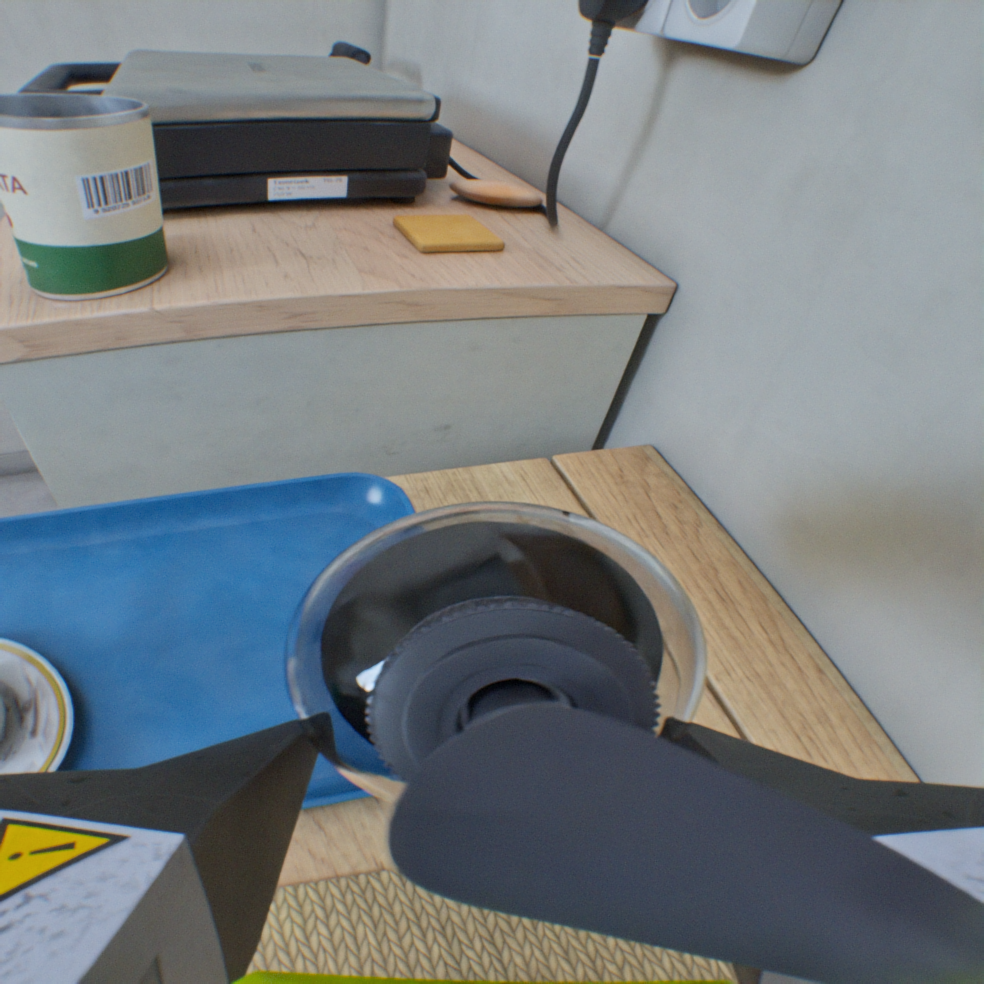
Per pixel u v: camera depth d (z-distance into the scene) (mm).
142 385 341
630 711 64
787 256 312
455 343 389
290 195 403
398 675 69
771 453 362
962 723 263
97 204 262
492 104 560
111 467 382
